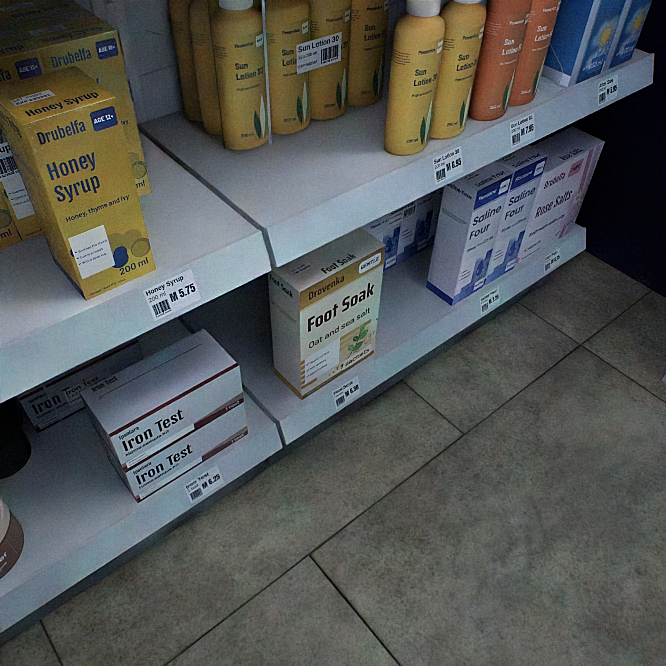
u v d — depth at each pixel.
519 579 0.808
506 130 0.729
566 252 1.073
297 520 0.858
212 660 0.732
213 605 0.776
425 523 0.859
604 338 1.115
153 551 0.822
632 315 1.158
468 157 0.704
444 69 0.637
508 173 0.826
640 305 1.178
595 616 0.778
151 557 0.816
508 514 0.872
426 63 0.599
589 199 1.224
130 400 0.642
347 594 0.789
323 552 0.827
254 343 0.882
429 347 0.924
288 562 0.816
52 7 0.528
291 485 0.895
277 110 0.669
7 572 0.645
